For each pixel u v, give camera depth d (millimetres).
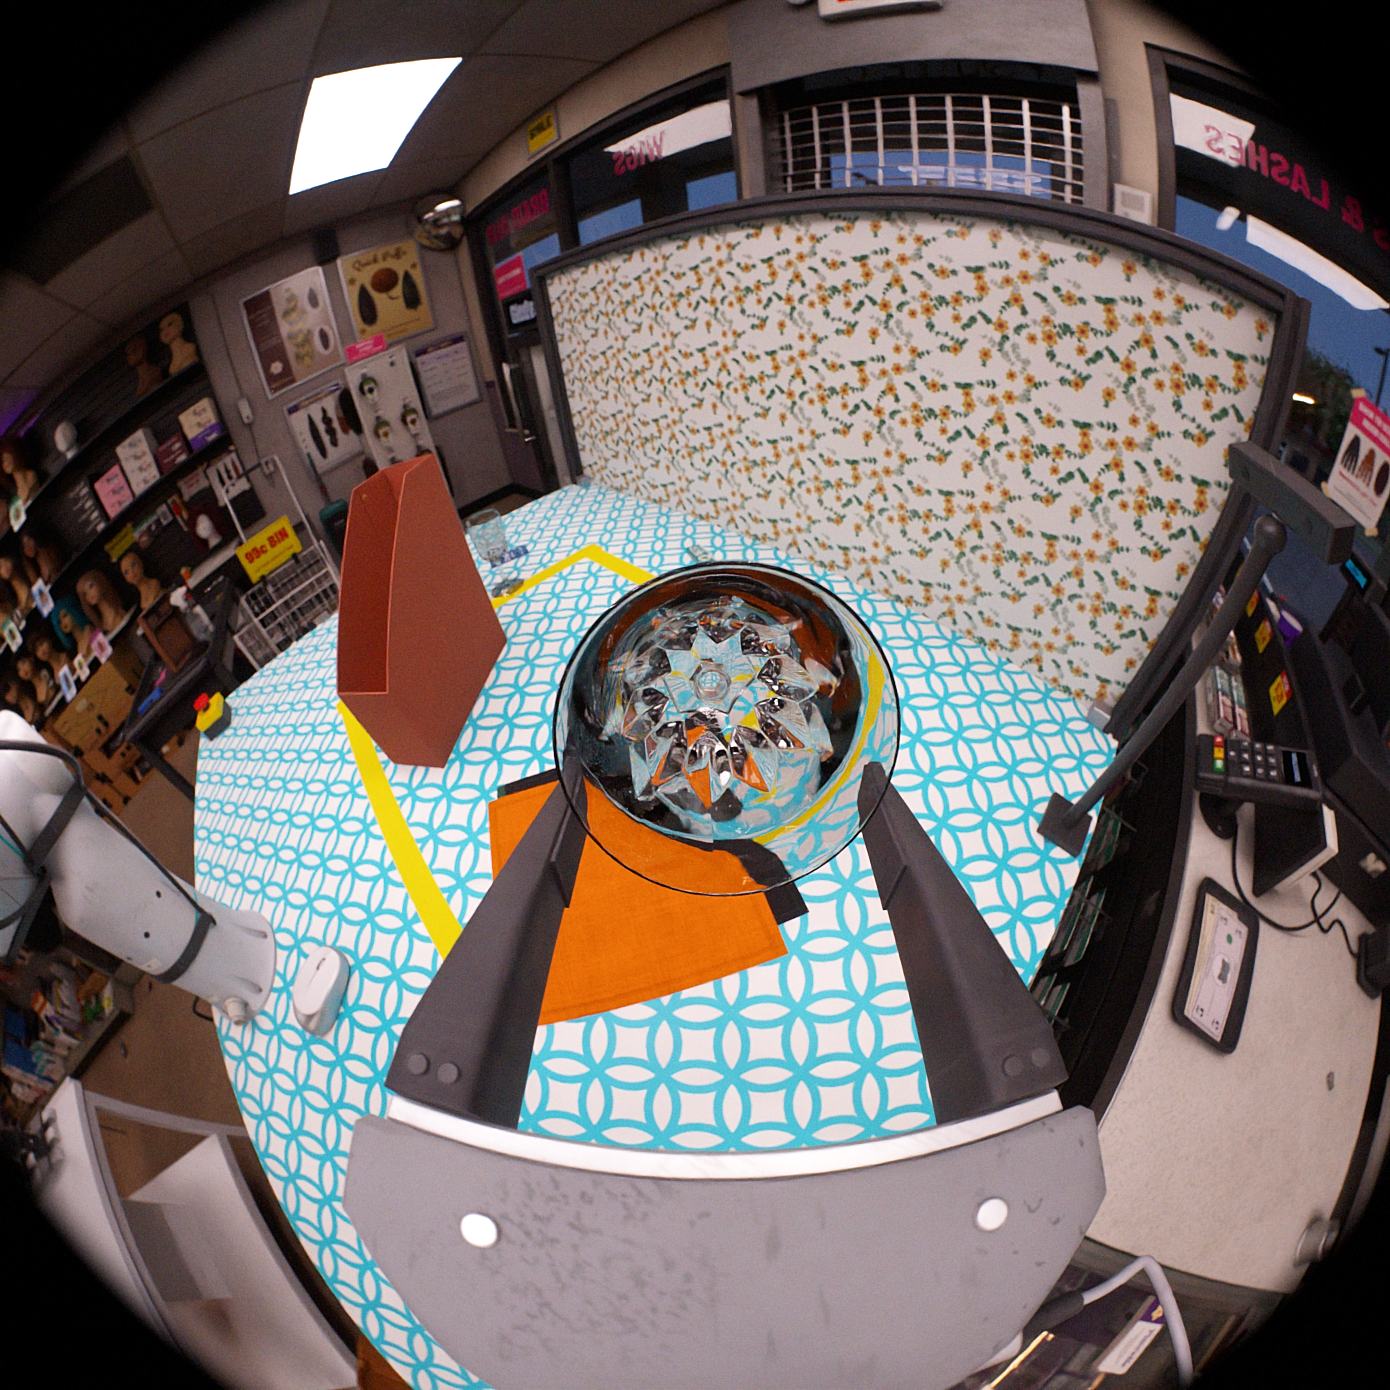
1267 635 437
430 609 509
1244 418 186
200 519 1634
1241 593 175
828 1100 286
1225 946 258
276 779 547
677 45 492
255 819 496
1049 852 405
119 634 1480
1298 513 106
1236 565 626
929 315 386
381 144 711
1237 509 231
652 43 498
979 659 605
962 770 488
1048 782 461
